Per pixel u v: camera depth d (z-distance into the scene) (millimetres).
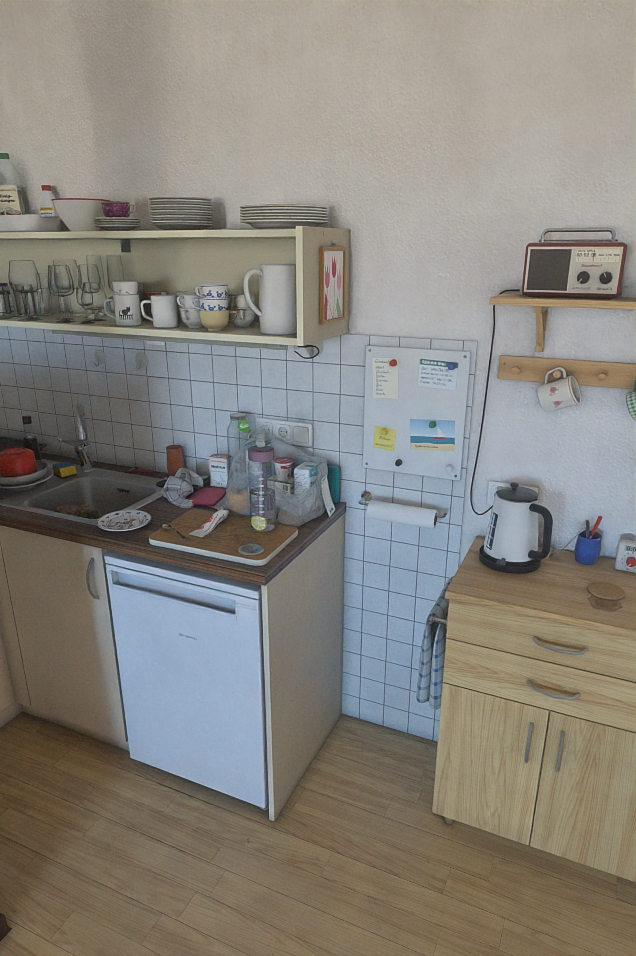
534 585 1814
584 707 1731
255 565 1835
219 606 1950
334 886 1915
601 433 1885
